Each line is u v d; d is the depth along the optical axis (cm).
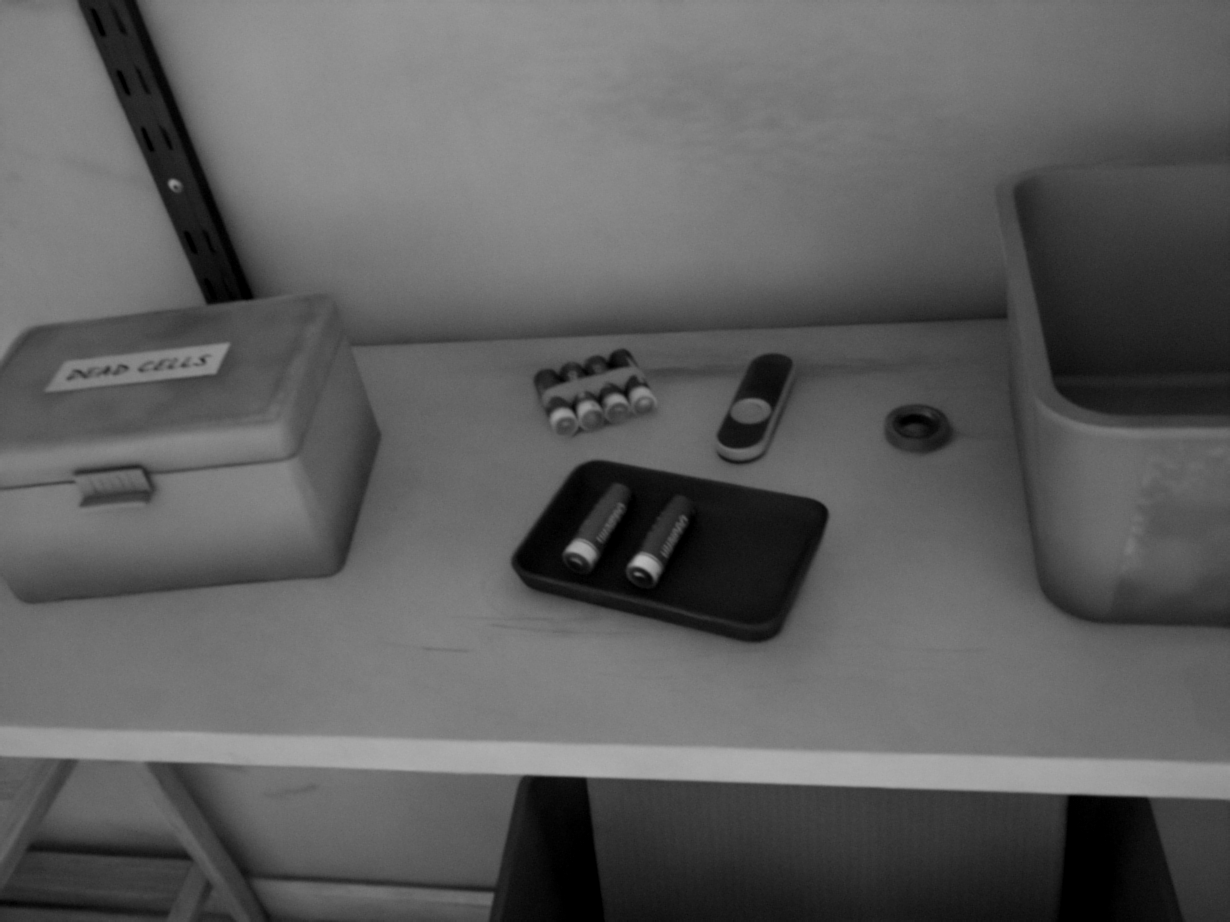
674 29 55.4
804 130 57.8
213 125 62.3
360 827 109.0
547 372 62.7
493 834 106.5
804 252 62.3
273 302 56.5
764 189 60.2
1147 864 78.1
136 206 66.5
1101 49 53.2
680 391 62.0
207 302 68.9
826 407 59.1
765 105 57.2
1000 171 57.8
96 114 62.9
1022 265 45.7
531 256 64.9
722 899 91.2
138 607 54.6
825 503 53.3
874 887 88.3
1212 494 39.1
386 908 116.5
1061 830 83.6
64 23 59.7
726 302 65.1
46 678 51.7
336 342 56.3
